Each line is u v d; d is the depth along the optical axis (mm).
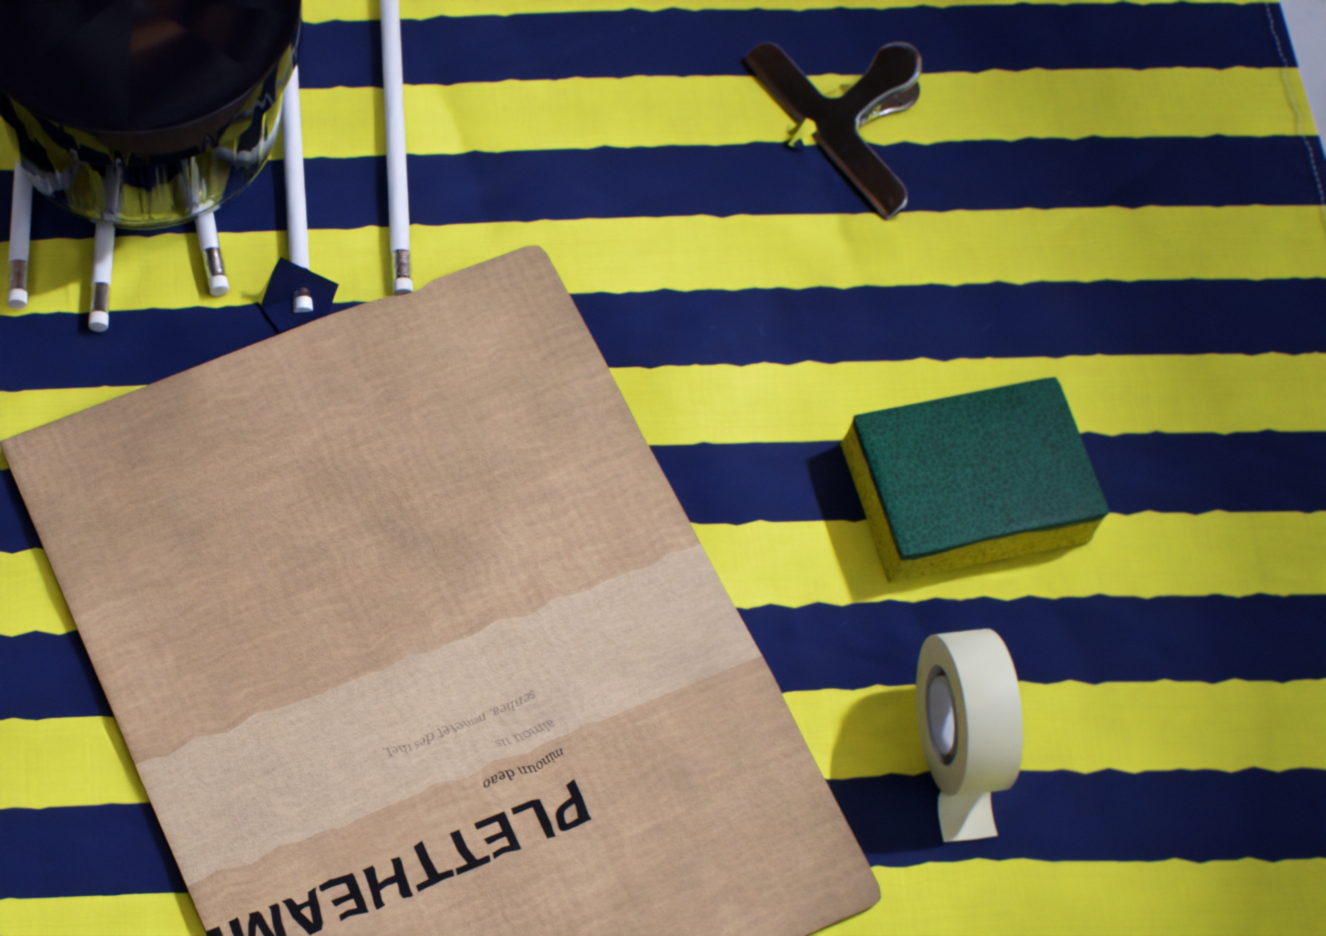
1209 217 910
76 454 867
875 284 898
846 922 809
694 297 896
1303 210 912
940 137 923
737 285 898
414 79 931
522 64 934
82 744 831
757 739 827
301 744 827
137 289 896
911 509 837
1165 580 855
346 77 932
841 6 945
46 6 837
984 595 852
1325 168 919
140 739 827
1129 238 907
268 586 848
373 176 915
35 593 852
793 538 860
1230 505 866
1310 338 891
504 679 836
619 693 833
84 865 816
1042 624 848
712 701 831
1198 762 829
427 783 821
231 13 835
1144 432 876
